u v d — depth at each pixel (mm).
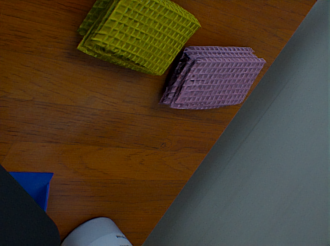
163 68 599
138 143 696
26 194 100
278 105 837
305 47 820
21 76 534
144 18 538
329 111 794
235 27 666
